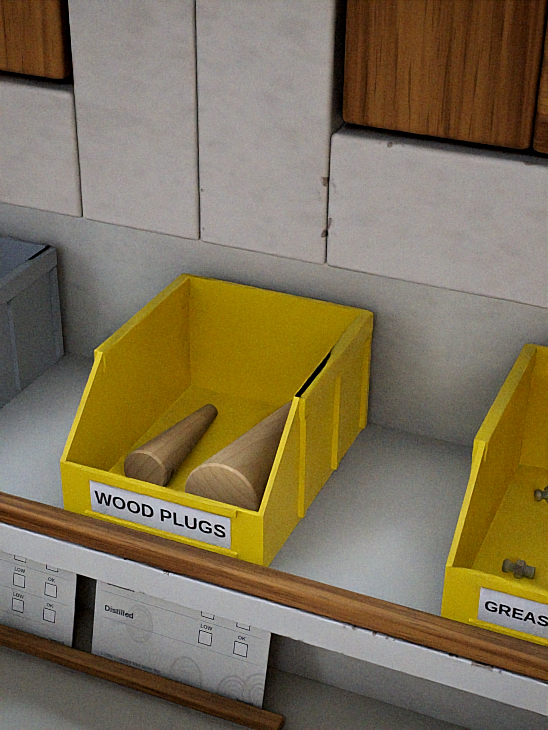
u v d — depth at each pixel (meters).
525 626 0.551
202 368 0.733
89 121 0.323
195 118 0.310
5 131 0.335
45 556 0.629
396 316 0.677
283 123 0.301
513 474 0.665
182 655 0.818
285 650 0.830
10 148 0.337
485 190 0.288
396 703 0.812
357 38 0.284
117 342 0.641
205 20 0.296
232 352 0.719
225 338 0.716
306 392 0.600
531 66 0.271
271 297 0.691
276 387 0.718
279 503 0.601
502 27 0.269
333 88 0.294
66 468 0.619
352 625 0.570
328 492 0.658
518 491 0.654
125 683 0.823
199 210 0.323
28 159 0.336
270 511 0.591
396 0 0.276
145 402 0.689
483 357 0.667
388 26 0.279
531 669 0.538
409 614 0.559
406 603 0.583
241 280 0.706
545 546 0.614
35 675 0.834
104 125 0.321
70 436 0.622
